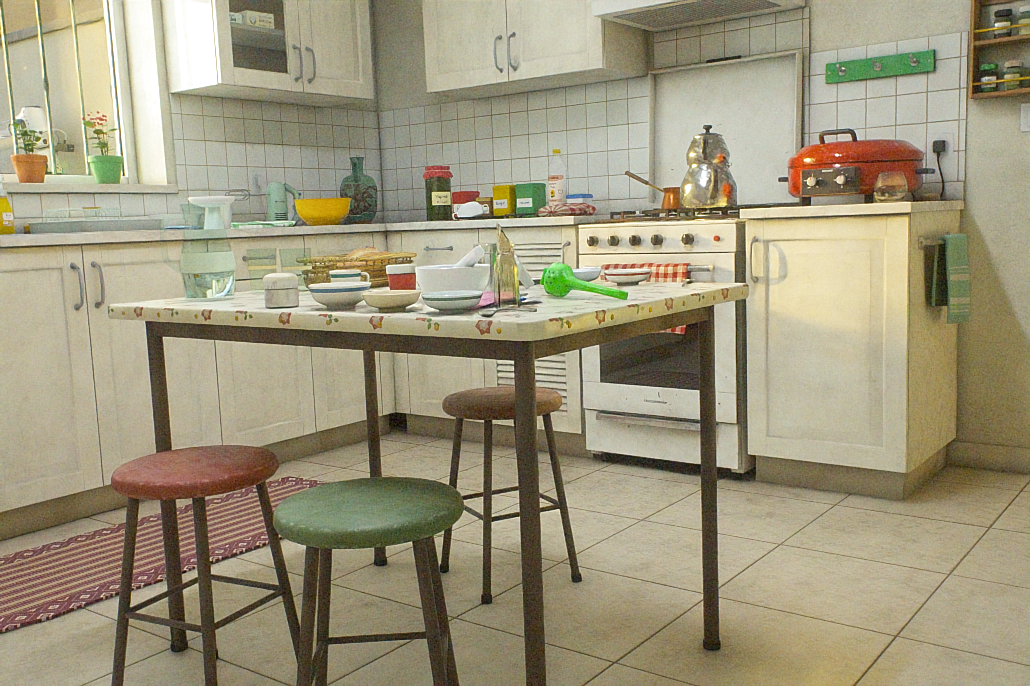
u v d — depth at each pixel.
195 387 3.410
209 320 1.834
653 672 1.953
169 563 2.113
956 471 3.338
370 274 2.317
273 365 3.668
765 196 3.648
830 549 2.617
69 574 2.626
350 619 2.271
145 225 3.331
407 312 1.614
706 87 3.760
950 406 3.318
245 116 4.208
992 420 3.323
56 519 3.108
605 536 2.789
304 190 4.481
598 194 4.129
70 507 3.142
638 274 2.009
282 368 3.702
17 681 2.032
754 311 3.166
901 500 3.030
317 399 3.844
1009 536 2.676
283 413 3.717
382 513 1.471
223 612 2.346
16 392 2.923
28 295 2.938
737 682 1.900
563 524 2.437
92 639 2.223
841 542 2.669
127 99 3.991
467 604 2.331
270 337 1.829
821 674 1.922
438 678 1.491
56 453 3.026
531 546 1.512
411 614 2.285
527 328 1.400
